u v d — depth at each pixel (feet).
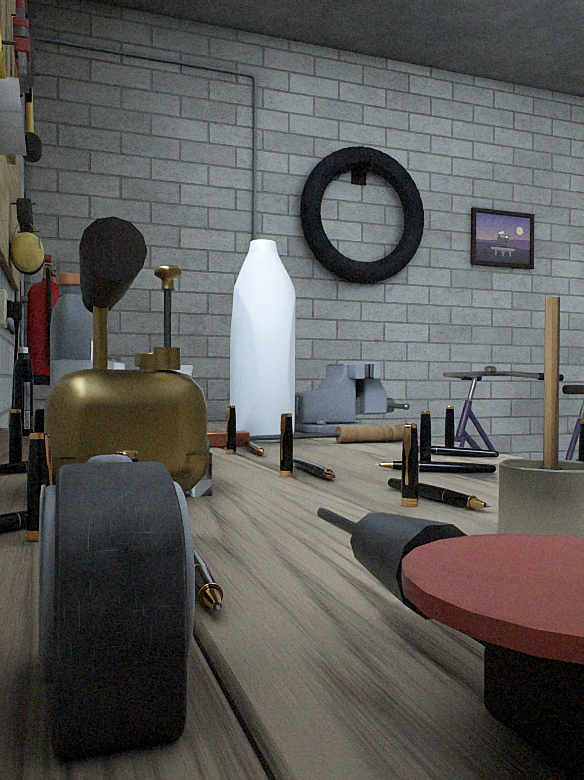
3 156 4.715
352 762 0.513
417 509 1.536
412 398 10.977
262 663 0.692
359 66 10.587
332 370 4.096
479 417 11.432
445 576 0.502
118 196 9.330
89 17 9.173
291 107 10.200
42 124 8.979
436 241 11.105
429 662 0.698
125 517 0.546
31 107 5.979
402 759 0.518
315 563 1.074
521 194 11.687
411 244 10.534
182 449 1.631
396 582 0.682
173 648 0.526
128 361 9.400
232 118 9.883
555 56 10.627
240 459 2.486
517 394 11.700
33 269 5.393
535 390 11.833
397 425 3.245
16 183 6.217
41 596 0.522
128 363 9.400
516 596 0.456
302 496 1.698
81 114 9.150
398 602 0.887
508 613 0.423
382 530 0.753
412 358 10.970
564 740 0.497
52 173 9.029
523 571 0.517
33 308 7.880
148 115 9.461
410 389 10.963
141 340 9.459
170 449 1.617
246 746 0.538
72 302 3.015
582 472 1.119
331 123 10.431
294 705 0.603
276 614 0.838
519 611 0.426
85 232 1.336
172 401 1.623
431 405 11.103
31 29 8.920
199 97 9.710
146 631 0.520
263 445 3.033
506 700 0.561
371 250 10.692
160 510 0.559
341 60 10.479
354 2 9.156
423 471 2.177
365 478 2.022
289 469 2.032
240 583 0.965
